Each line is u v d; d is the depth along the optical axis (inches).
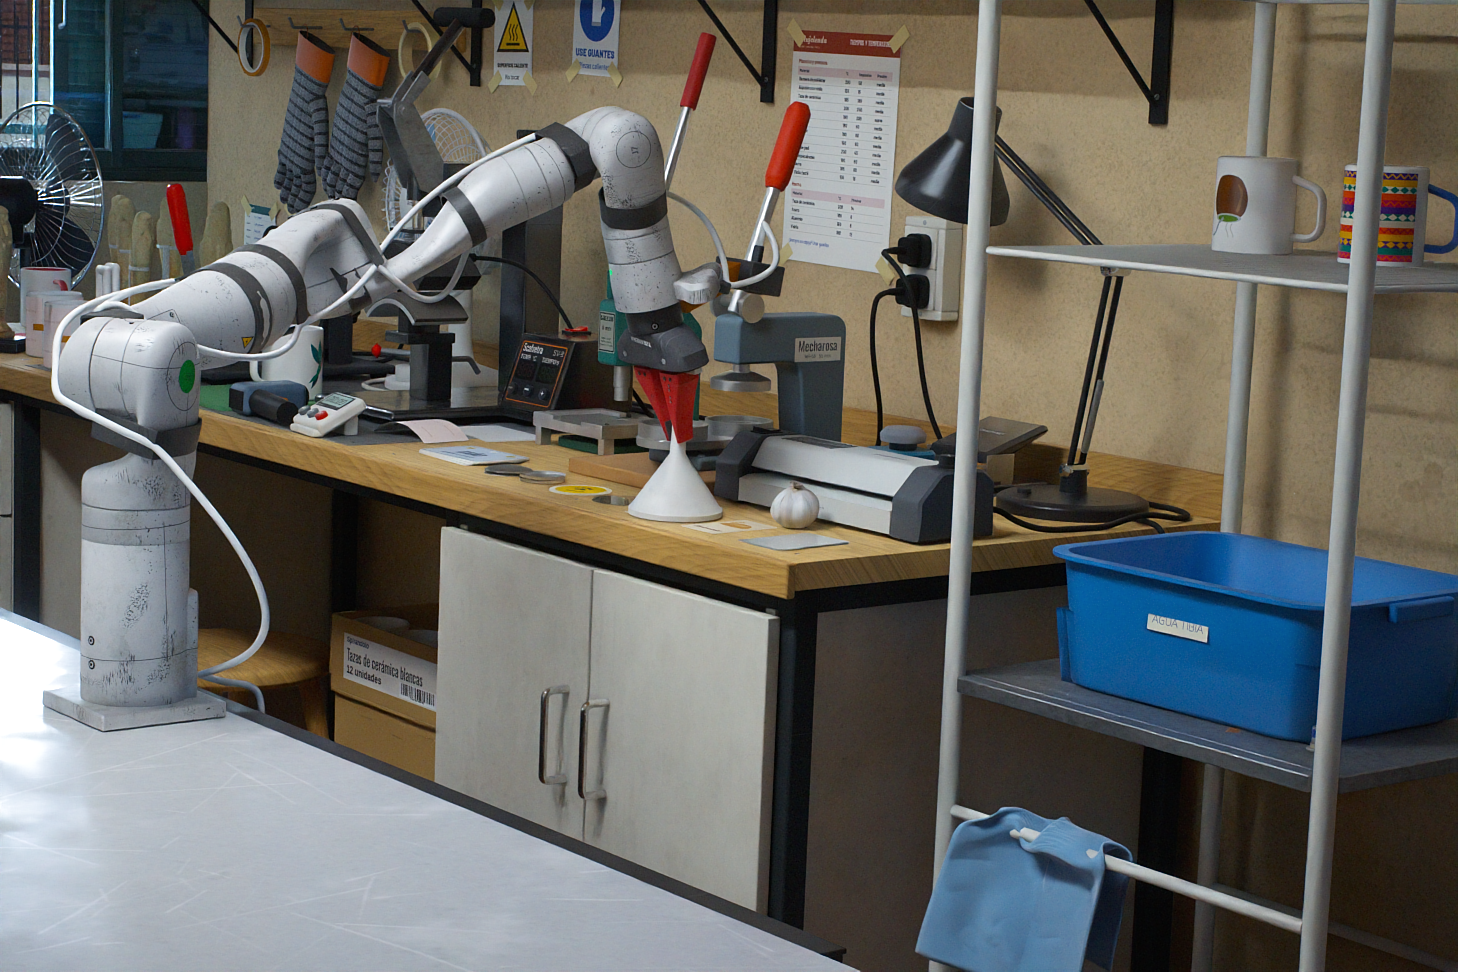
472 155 169.97
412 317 144.45
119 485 95.46
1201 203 124.79
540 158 112.73
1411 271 106.13
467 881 79.80
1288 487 121.87
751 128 149.03
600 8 158.75
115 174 310.39
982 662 118.89
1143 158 127.33
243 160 191.94
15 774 89.46
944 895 111.65
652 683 116.87
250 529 176.91
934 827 118.52
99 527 95.95
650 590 116.59
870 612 114.58
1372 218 95.08
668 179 138.69
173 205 157.55
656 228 114.88
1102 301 122.28
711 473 127.12
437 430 139.33
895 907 117.77
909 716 116.73
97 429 95.84
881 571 111.86
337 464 134.94
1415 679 105.58
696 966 73.10
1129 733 105.05
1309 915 98.73
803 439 122.73
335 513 180.04
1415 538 116.74
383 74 173.50
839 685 114.10
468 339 159.83
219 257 172.30
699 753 114.64
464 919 76.28
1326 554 112.87
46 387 159.55
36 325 168.07
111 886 78.01
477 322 170.63
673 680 115.72
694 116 152.79
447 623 128.94
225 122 193.58
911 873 118.07
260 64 184.98
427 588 176.87
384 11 175.18
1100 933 108.43
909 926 118.43
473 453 133.85
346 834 84.10
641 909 77.83
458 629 128.25
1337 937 121.23
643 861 118.12
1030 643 120.50
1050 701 108.48
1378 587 110.92
